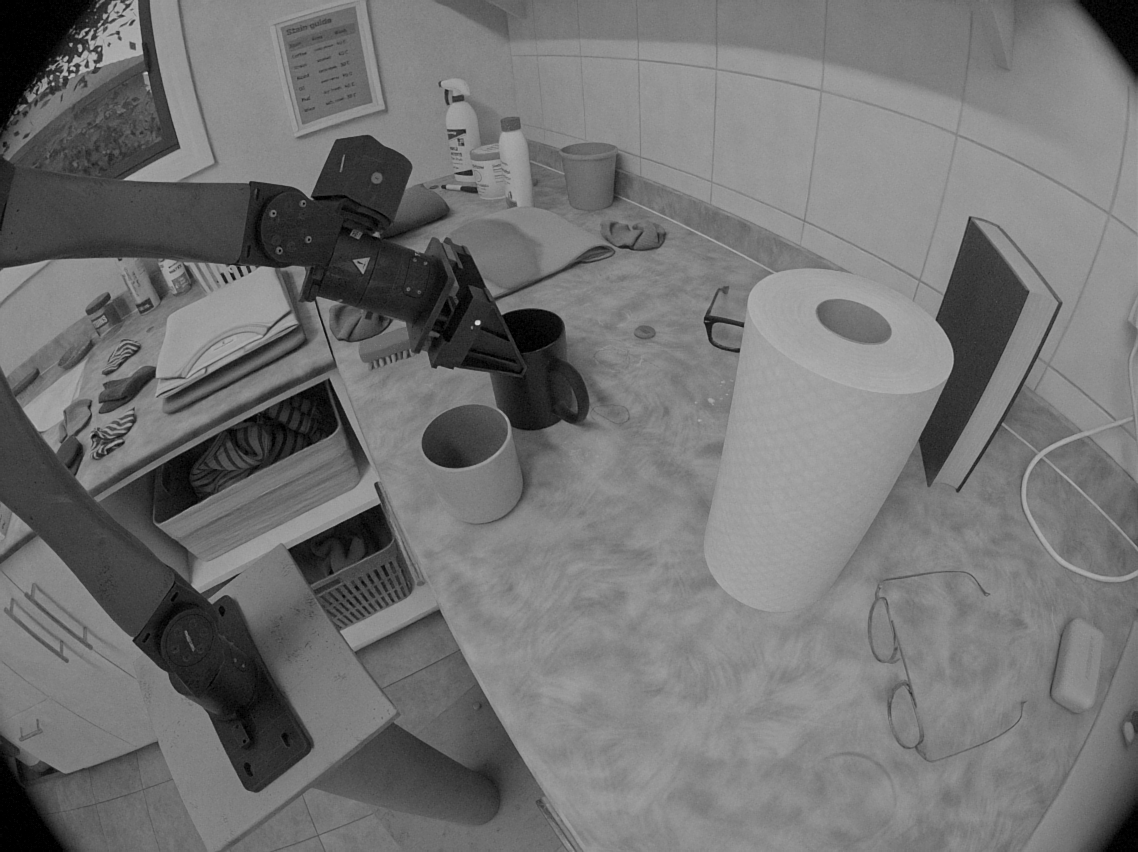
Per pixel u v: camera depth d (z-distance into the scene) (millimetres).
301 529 879
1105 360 354
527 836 923
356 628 1175
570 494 479
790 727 316
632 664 363
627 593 405
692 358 611
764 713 326
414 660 1252
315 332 720
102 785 838
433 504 479
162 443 582
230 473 842
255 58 775
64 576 566
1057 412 431
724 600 394
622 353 624
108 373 724
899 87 433
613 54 812
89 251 169
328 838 896
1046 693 284
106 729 780
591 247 774
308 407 969
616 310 693
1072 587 345
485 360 452
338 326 709
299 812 935
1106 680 268
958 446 413
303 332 686
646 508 463
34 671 571
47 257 143
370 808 955
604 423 542
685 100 738
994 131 362
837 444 246
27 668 554
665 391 571
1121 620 302
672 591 404
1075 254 344
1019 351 325
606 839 273
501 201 1042
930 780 265
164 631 248
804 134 590
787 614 379
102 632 670
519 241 816
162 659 253
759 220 747
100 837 693
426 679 1214
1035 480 441
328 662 377
